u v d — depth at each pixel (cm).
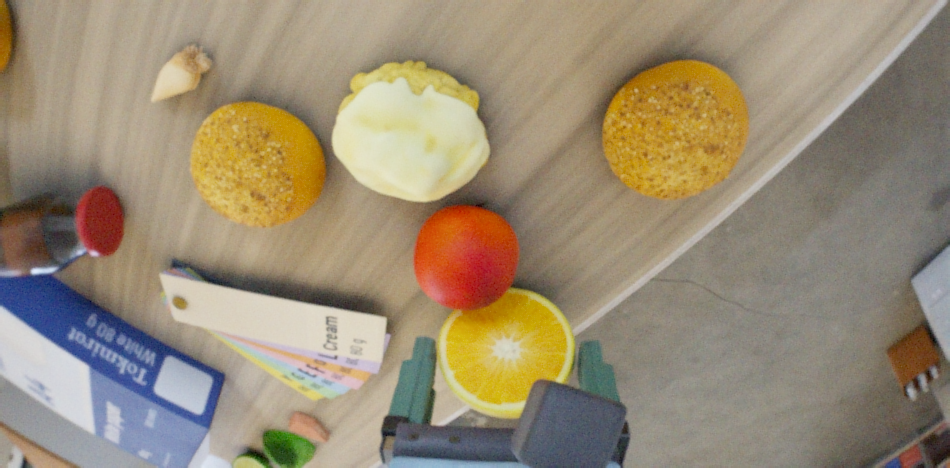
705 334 185.2
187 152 24.9
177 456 42.2
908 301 179.5
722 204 27.8
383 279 31.8
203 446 38.1
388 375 39.4
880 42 19.8
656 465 276.9
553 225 28.9
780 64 21.5
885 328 193.0
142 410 35.2
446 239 24.8
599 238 29.6
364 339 33.8
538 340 29.4
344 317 32.2
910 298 178.1
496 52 21.9
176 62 20.2
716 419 238.3
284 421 46.1
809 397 232.8
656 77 20.7
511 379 28.2
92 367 31.2
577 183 26.9
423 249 25.4
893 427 297.7
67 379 33.3
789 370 209.7
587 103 23.7
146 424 37.3
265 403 43.7
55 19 17.9
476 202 27.7
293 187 23.2
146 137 24.0
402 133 21.3
